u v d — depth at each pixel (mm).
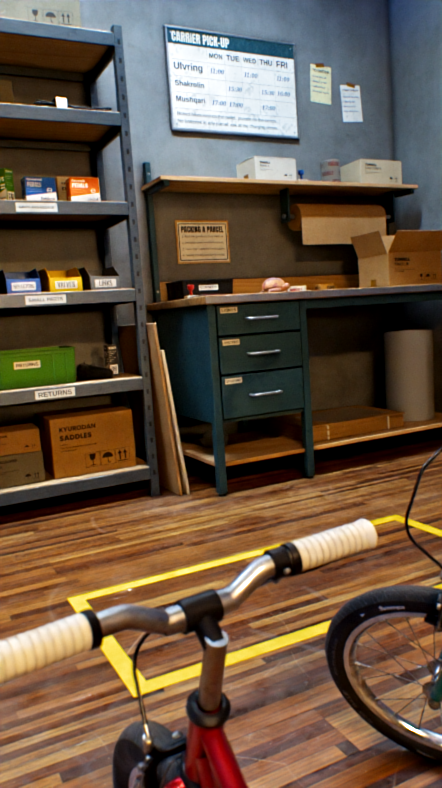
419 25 3763
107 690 1423
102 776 1152
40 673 1514
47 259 3159
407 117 3927
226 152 3547
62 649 529
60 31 2666
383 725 1144
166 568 2105
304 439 3102
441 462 3251
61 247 3184
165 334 3288
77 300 2778
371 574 1944
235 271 3624
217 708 643
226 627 1675
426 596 973
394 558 2055
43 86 3092
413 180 3941
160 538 2403
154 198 3381
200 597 617
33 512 2868
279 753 1180
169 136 3393
